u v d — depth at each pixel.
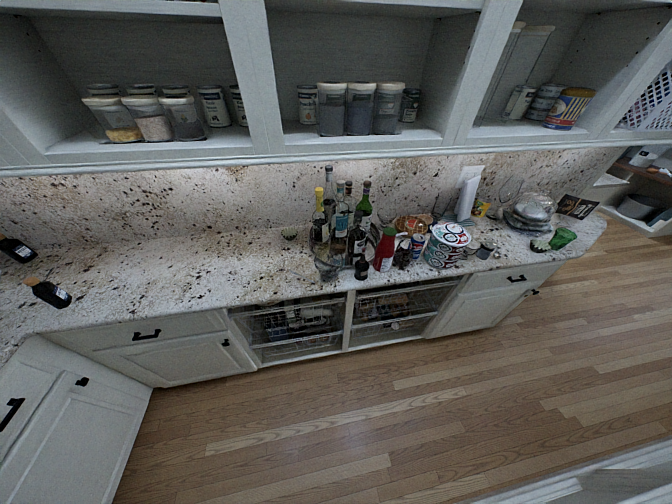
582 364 1.578
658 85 0.757
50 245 1.010
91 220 0.965
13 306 0.800
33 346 0.781
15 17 0.543
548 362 1.583
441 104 0.733
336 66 0.756
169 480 1.118
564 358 1.606
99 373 1.004
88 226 0.981
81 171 0.573
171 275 0.921
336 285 0.902
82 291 0.854
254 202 1.049
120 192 0.906
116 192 0.903
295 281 0.912
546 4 0.650
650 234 2.659
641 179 2.837
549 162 1.209
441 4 0.505
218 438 1.241
